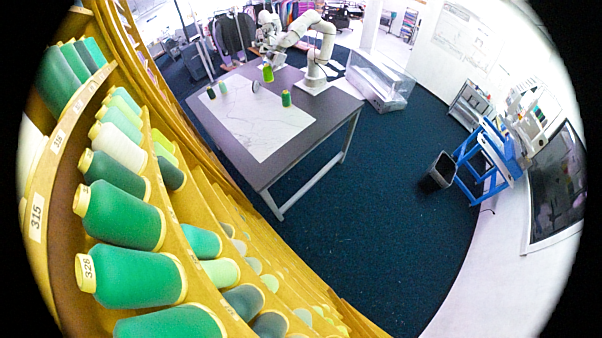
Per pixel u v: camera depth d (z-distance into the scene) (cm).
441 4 94.2
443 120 209.3
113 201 7.9
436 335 64.6
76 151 9.7
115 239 7.7
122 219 8.6
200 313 9.5
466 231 128.3
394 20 396.2
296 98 103.7
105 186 7.4
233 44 190.5
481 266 77.8
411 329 90.3
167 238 14.2
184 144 46.9
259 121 94.8
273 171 79.4
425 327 84.5
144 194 15.7
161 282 8.9
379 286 116.9
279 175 80.8
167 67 372.5
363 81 207.0
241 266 27.3
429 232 134.6
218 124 96.0
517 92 40.3
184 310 8.6
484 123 107.0
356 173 167.6
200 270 13.6
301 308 35.4
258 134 90.1
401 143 185.0
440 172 150.6
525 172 60.4
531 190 46.5
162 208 15.8
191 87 267.2
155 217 13.4
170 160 34.5
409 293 109.6
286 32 65.6
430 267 118.1
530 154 44.0
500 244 67.6
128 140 15.2
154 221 13.0
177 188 33.5
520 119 42.7
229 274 23.2
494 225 90.0
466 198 146.9
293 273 68.1
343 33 389.7
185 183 35.3
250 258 38.2
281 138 88.2
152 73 73.3
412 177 163.6
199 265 14.2
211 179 68.5
